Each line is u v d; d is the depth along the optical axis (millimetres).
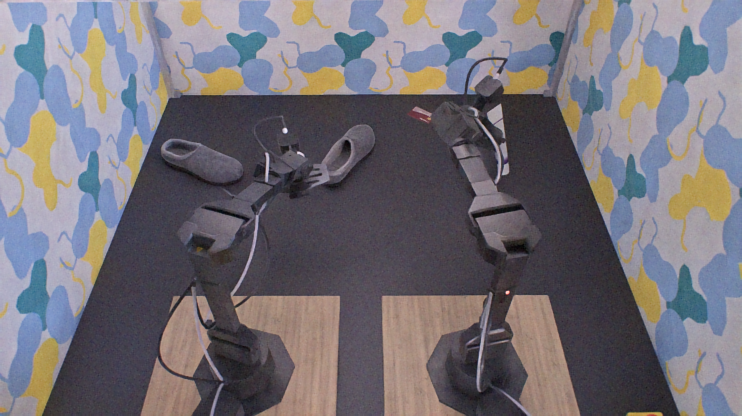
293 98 1982
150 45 1817
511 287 989
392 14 1784
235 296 1391
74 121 1341
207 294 1024
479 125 1124
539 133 1844
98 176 1461
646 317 1340
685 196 1174
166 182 1692
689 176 1159
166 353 1284
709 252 1092
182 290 1421
